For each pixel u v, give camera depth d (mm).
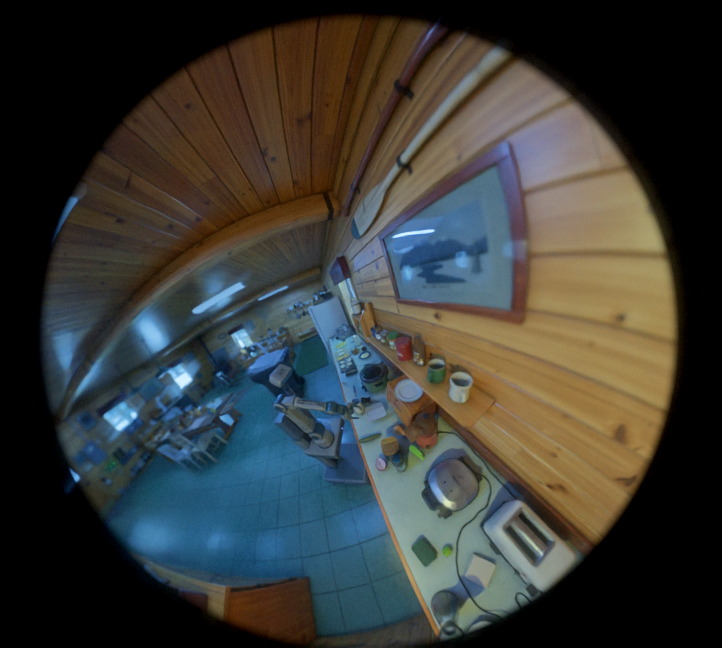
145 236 272
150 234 290
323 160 503
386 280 811
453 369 553
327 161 518
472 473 377
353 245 1025
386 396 1057
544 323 181
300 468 1341
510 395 304
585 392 105
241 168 349
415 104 130
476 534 197
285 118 214
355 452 1232
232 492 1007
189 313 1699
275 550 482
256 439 1897
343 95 177
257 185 494
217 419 1985
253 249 1187
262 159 357
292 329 6567
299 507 899
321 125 292
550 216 100
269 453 1607
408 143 231
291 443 1733
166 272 565
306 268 3244
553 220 99
